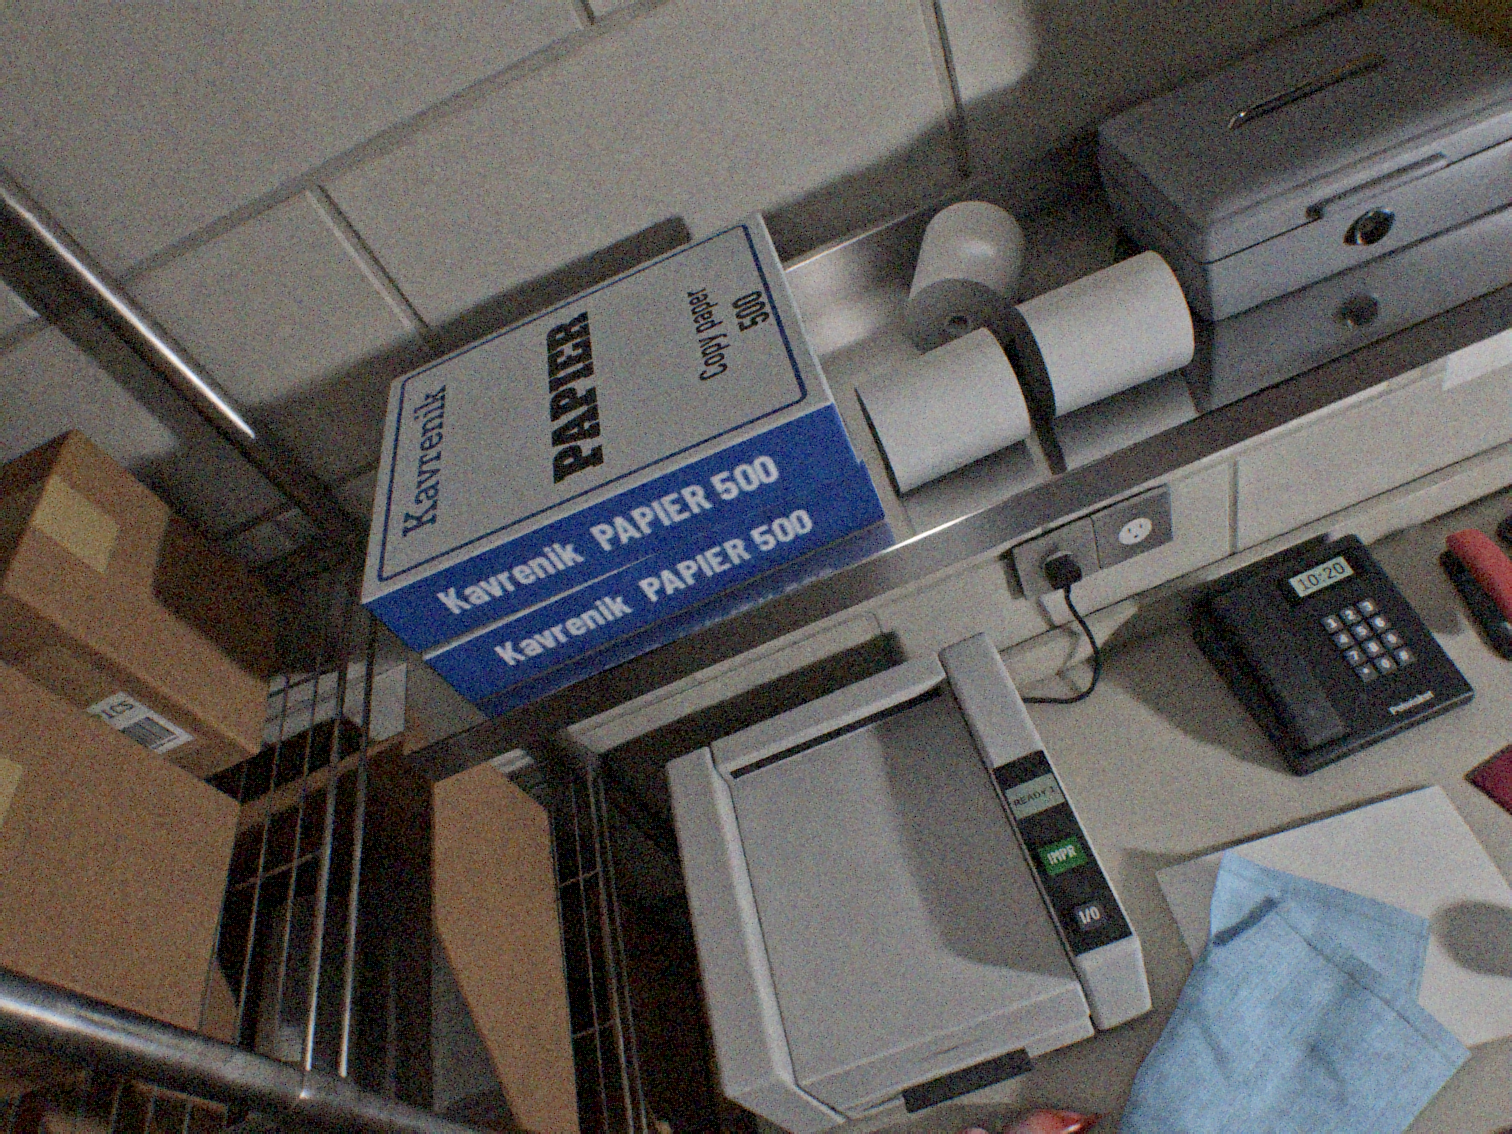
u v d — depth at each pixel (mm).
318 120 576
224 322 651
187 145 570
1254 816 965
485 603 550
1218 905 896
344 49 553
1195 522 1030
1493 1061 783
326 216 618
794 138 647
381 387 711
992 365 528
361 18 544
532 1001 827
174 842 561
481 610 553
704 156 643
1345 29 574
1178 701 1065
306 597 840
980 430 537
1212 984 852
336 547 769
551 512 519
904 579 580
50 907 474
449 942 746
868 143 660
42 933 465
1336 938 863
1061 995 786
